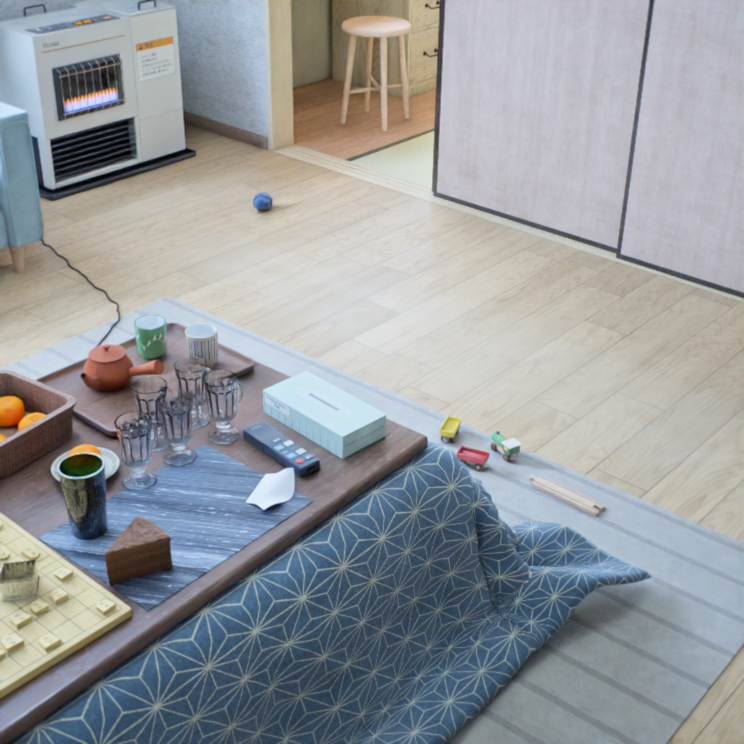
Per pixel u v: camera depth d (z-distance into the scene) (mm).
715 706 2137
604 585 2298
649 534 2586
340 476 2066
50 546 1879
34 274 3759
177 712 1700
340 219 4216
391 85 5169
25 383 2205
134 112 4527
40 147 4296
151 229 4107
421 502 2120
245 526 1930
